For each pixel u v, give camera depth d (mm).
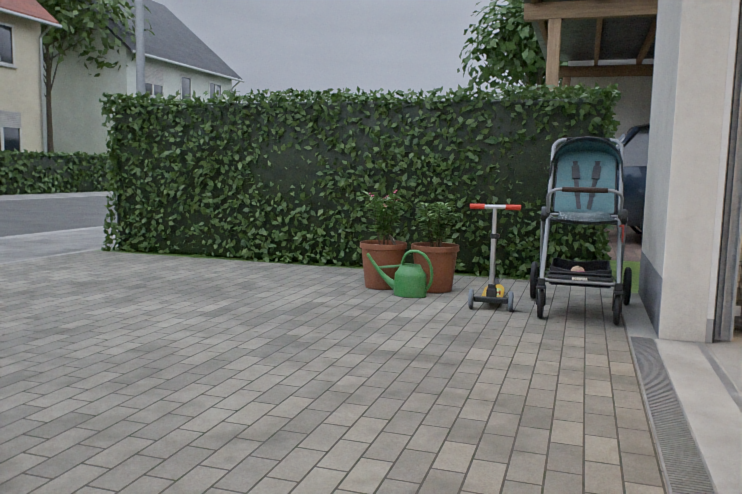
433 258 4396
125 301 3971
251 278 4882
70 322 3419
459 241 5308
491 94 5062
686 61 3166
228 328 3360
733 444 2033
